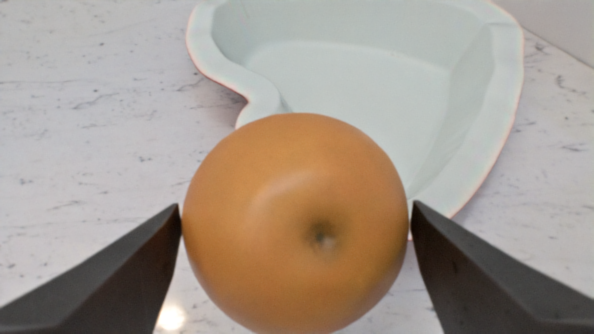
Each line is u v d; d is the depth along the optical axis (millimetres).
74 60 375
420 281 249
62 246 269
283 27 362
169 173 300
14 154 314
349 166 104
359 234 103
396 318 237
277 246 98
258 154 106
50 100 346
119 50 381
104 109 338
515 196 281
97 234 273
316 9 351
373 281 106
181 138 318
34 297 79
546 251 257
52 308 76
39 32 400
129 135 322
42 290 81
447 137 278
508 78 270
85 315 79
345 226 102
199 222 108
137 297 98
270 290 100
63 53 381
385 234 106
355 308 107
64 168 305
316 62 354
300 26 360
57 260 263
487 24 306
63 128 328
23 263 263
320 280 100
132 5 422
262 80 281
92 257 94
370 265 104
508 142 307
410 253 259
